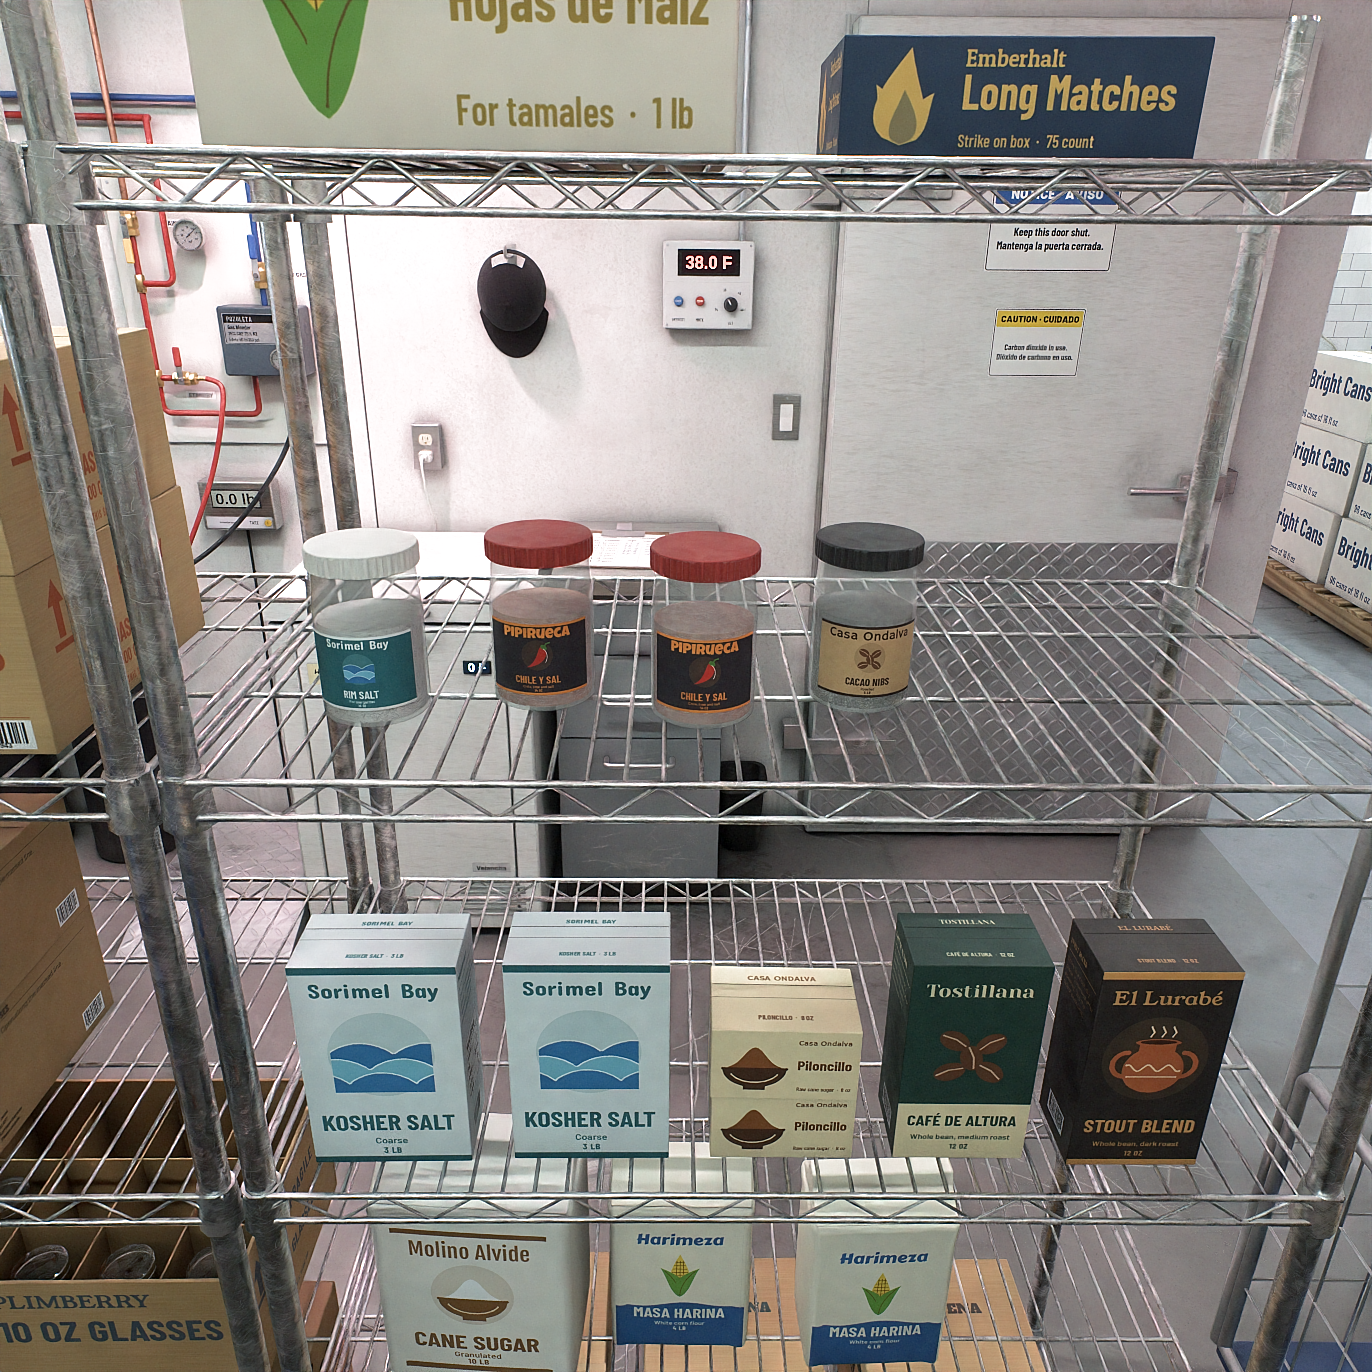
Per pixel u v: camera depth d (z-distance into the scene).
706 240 2.602
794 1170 2.062
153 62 2.466
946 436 2.712
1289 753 3.716
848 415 2.689
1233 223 0.590
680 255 2.576
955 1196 0.880
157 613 0.678
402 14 0.581
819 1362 1.132
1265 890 2.950
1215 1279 1.865
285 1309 0.927
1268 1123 0.991
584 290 2.666
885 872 3.006
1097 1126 0.893
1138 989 0.837
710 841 2.721
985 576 2.858
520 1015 0.848
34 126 0.567
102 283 0.607
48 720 0.742
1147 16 2.448
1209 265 2.558
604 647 2.508
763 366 2.742
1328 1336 1.775
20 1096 0.934
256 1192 0.871
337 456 1.067
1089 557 2.840
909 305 2.587
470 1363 1.099
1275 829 3.248
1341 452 4.918
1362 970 2.641
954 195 2.492
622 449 2.822
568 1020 0.851
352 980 0.829
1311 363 2.753
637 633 0.987
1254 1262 1.497
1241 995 2.548
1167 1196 0.883
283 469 2.836
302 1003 0.837
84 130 2.519
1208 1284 1.856
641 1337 1.147
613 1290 1.119
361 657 0.771
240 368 2.637
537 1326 1.071
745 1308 1.128
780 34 2.453
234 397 2.750
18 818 0.730
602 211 0.584
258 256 2.581
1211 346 2.632
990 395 2.673
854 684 0.817
